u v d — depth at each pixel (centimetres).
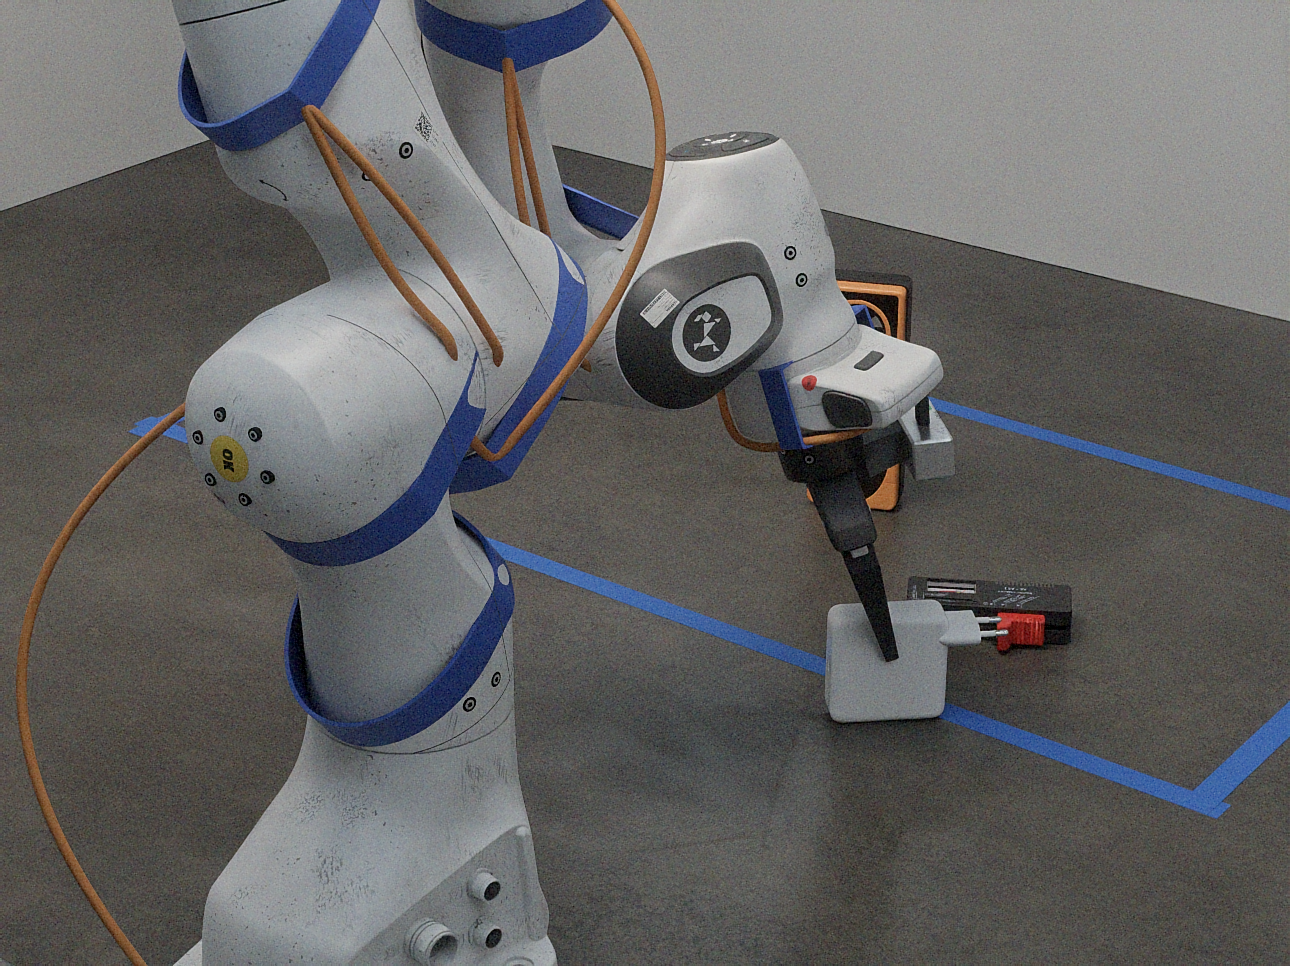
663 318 147.2
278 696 170.9
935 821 157.3
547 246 137.8
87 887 135.8
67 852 135.8
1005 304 233.5
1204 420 210.6
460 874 139.0
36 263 243.1
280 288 237.3
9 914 148.7
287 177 126.7
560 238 156.9
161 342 225.7
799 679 172.8
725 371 149.6
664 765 163.1
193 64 127.7
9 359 222.3
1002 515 195.0
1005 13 236.5
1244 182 227.8
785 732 166.7
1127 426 209.6
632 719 168.2
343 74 125.1
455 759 138.1
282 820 139.9
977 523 193.8
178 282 238.6
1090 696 170.8
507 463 134.6
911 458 158.2
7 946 145.9
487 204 132.1
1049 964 144.3
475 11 140.8
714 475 201.3
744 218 151.3
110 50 262.1
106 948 145.7
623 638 177.9
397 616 133.2
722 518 194.6
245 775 162.1
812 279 154.0
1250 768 162.7
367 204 130.0
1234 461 203.6
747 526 193.4
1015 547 190.2
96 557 188.9
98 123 263.3
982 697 170.7
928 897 150.1
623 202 258.3
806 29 250.2
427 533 130.3
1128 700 170.3
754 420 157.6
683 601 182.7
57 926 147.6
